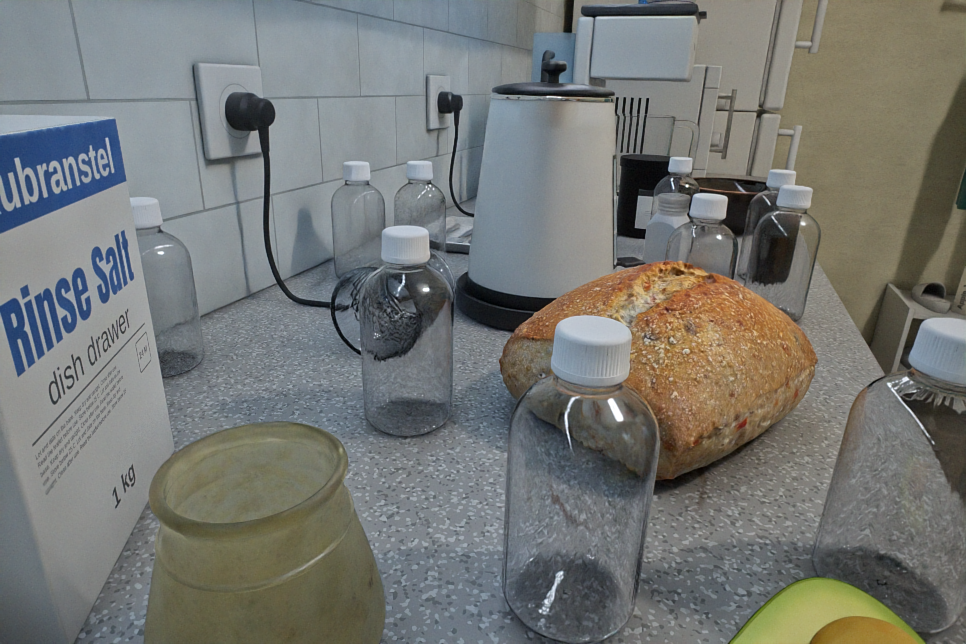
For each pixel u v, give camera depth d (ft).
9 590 0.774
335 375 1.616
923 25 7.190
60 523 0.810
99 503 0.924
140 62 1.636
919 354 0.829
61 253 0.840
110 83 1.564
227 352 1.732
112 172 1.015
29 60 1.372
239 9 1.940
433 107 3.318
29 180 0.768
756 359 1.217
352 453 1.281
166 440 1.223
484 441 1.337
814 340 1.935
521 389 1.350
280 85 2.173
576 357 0.749
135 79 1.629
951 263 7.882
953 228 7.750
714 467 1.269
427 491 1.169
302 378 1.595
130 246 1.079
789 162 5.702
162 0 1.672
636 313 1.270
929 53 7.256
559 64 1.836
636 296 1.295
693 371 1.152
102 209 0.972
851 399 1.568
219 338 1.823
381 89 2.833
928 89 7.372
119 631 0.857
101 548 0.925
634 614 0.909
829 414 1.491
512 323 1.919
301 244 2.426
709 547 1.046
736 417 1.172
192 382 1.557
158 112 1.711
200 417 1.399
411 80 3.097
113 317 0.998
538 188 1.820
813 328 2.033
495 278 1.951
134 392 1.072
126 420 1.034
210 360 1.681
